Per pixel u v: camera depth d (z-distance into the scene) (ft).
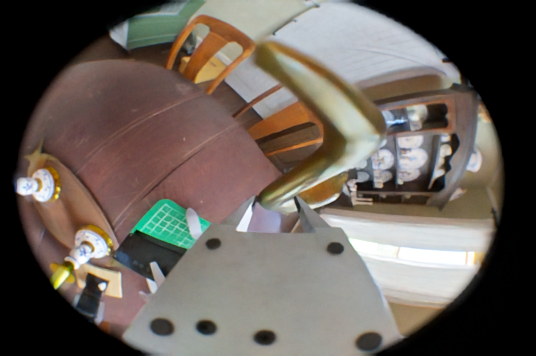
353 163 0.169
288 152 4.231
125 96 0.622
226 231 0.166
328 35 0.959
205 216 1.227
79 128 0.391
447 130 0.807
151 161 0.914
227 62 2.917
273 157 4.898
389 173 3.379
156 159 0.942
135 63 0.502
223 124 1.349
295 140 3.558
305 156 3.976
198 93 1.114
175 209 1.039
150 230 0.870
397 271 1.773
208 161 1.259
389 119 2.062
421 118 1.371
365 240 3.460
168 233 0.972
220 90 3.680
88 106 0.382
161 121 0.929
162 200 0.970
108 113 0.564
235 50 2.341
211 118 1.252
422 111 1.227
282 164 4.999
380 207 4.163
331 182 0.508
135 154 0.816
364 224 4.026
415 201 2.954
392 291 1.288
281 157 4.673
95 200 0.563
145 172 0.884
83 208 0.462
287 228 5.849
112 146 0.666
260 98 1.629
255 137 2.325
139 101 0.737
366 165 3.866
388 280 1.785
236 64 1.069
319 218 0.270
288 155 4.371
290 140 3.659
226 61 2.877
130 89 0.627
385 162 3.204
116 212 0.696
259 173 1.674
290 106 1.593
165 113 0.938
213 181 1.294
